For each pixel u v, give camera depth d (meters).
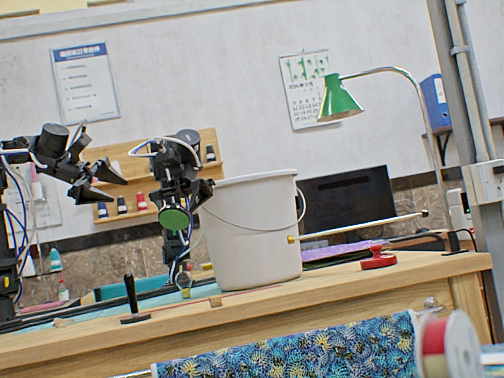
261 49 4.161
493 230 1.588
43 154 1.623
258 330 1.498
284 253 1.777
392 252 2.109
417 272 1.512
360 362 1.418
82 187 1.594
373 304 1.534
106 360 1.455
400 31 4.277
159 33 4.095
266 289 1.668
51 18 4.026
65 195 3.950
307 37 4.202
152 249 3.963
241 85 4.127
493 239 1.586
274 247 1.763
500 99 4.318
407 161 4.211
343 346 1.415
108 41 4.054
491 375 0.705
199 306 1.560
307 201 3.953
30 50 3.996
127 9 4.084
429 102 4.123
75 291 3.892
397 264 1.674
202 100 4.091
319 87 4.161
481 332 1.538
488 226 1.587
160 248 3.969
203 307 1.521
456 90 1.606
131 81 4.051
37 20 4.015
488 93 4.312
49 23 3.995
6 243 1.852
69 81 4.000
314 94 4.153
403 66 4.260
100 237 3.924
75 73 4.008
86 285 3.902
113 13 4.044
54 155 1.627
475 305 1.542
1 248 1.839
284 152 4.124
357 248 2.058
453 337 0.593
